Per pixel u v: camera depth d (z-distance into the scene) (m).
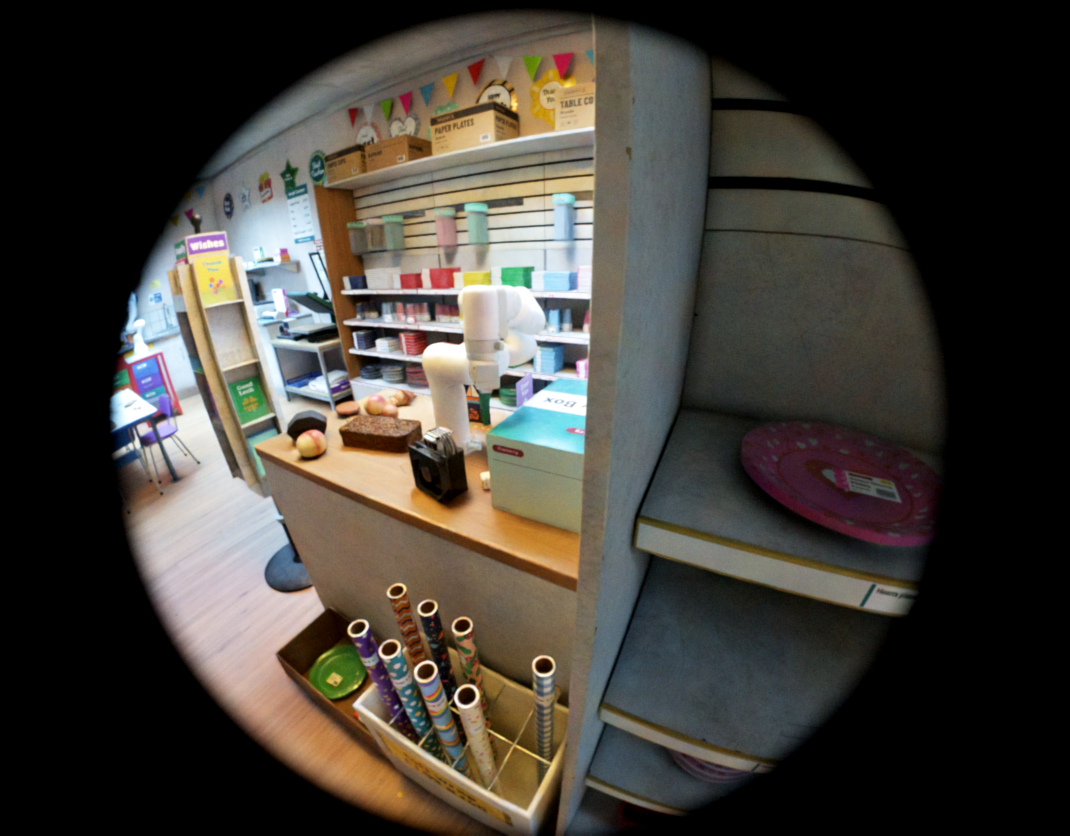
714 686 0.440
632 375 0.217
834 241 0.402
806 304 0.446
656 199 0.196
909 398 0.421
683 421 0.528
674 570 0.628
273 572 1.725
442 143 2.285
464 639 0.722
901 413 0.433
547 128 2.244
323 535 1.123
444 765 0.700
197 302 1.153
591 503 0.229
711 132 0.417
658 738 0.404
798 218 0.412
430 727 0.827
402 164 2.475
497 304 0.741
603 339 0.184
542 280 2.393
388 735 0.773
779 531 0.313
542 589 0.706
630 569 0.404
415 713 0.766
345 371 4.265
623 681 0.456
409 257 3.152
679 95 0.217
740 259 0.463
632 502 0.315
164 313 4.120
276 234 3.930
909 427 0.433
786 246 0.431
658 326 0.268
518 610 0.774
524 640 0.813
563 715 0.819
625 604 0.437
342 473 0.974
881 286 0.393
